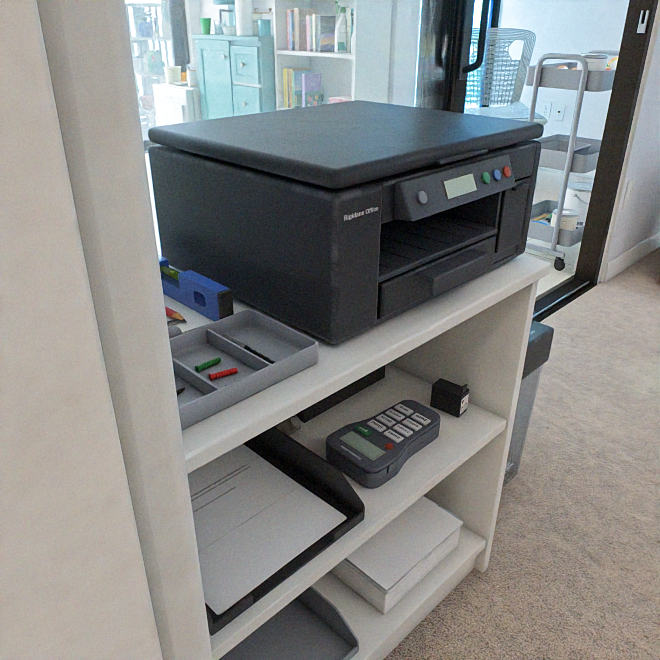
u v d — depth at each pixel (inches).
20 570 2.96
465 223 34.03
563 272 103.83
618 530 52.05
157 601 4.03
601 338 82.86
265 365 24.35
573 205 108.12
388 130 30.93
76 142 2.67
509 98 172.61
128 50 2.74
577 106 93.06
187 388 23.82
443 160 27.17
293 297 27.44
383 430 37.85
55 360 2.73
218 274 31.31
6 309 2.50
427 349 44.44
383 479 35.37
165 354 3.42
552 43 159.30
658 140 97.33
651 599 45.86
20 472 2.78
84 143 2.69
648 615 44.62
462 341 41.87
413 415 39.09
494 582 47.29
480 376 41.75
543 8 158.00
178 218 32.33
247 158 26.54
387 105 39.26
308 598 40.51
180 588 4.13
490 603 45.60
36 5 2.22
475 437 39.56
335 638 38.95
